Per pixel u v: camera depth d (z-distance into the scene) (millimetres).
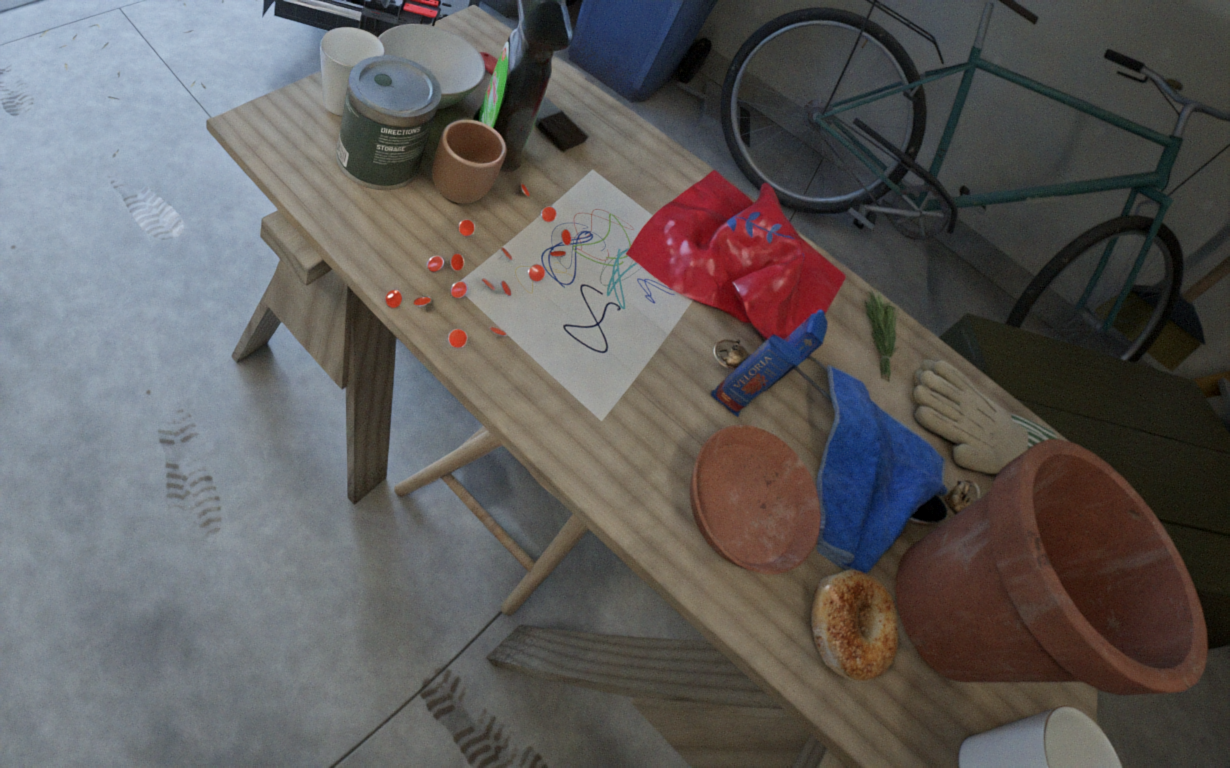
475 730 744
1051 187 1138
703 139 2039
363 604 917
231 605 897
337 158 795
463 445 947
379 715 764
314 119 853
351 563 977
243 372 1275
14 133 1743
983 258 1564
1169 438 625
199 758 688
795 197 1745
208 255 1508
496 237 721
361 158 745
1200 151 970
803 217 1763
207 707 755
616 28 2107
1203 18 926
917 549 383
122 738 696
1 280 1365
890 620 336
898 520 408
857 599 356
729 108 1894
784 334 613
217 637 850
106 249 1481
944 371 541
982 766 234
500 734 737
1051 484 323
